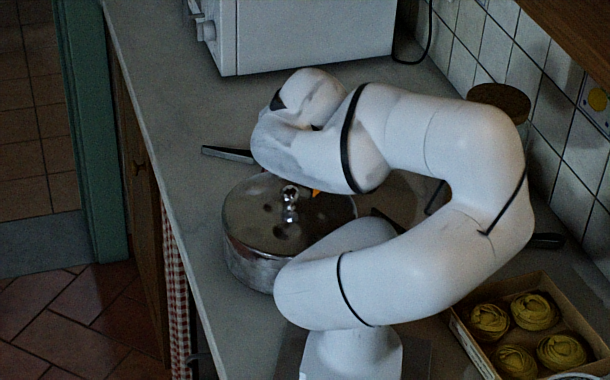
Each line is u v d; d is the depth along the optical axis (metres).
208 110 1.749
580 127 1.434
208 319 1.342
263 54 1.807
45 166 3.046
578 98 1.432
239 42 1.774
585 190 1.449
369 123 0.924
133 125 2.046
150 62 1.872
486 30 1.672
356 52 1.871
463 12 1.746
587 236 1.465
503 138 0.854
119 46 1.916
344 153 0.918
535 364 1.276
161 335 2.226
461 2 1.748
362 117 0.929
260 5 1.737
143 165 1.926
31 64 3.516
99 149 2.445
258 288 1.376
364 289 0.882
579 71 1.410
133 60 1.876
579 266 1.456
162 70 1.851
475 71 1.742
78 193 2.943
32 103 3.317
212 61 1.884
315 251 1.028
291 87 1.006
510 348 1.285
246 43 1.780
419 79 1.860
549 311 1.343
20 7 3.850
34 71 3.479
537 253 1.476
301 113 0.994
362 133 0.923
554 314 1.348
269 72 1.860
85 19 2.203
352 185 0.930
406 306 0.854
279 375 1.248
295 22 1.784
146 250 2.247
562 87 1.463
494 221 0.859
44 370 2.393
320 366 1.166
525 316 1.338
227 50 1.778
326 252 1.024
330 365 1.166
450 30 1.814
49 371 2.392
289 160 0.966
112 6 2.045
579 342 1.314
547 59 1.491
